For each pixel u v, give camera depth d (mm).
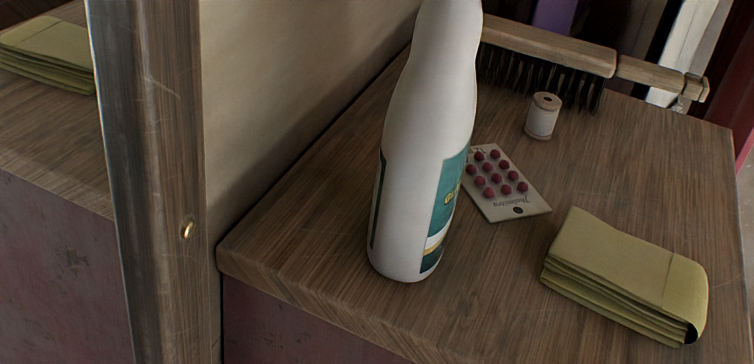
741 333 446
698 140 654
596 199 547
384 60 684
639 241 475
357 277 435
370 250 437
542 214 520
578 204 538
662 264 456
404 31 720
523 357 402
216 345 506
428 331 407
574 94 649
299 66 487
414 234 407
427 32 367
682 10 673
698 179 596
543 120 594
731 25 936
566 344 415
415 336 403
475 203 516
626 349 419
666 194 569
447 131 372
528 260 474
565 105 673
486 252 474
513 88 686
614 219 528
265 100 452
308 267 436
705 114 846
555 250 451
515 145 596
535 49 636
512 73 665
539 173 566
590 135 631
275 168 505
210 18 357
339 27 537
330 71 549
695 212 553
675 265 456
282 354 480
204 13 350
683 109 1234
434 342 401
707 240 524
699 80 624
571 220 481
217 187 426
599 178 573
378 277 438
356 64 605
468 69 375
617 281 432
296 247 449
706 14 707
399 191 392
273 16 424
